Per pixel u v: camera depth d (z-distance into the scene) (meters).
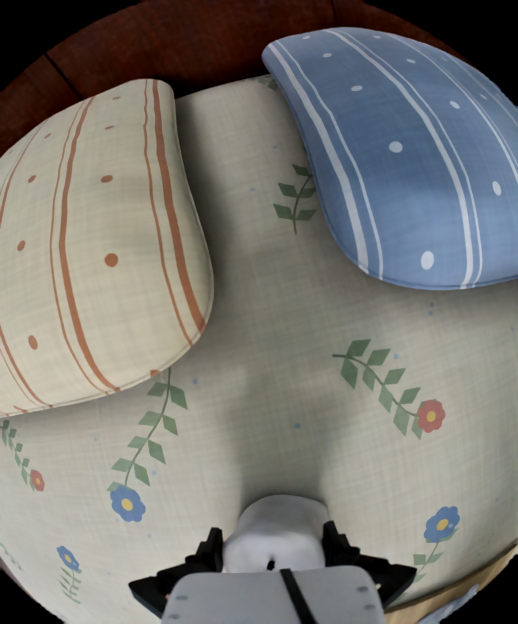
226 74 0.392
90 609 0.242
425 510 0.218
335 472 0.242
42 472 0.287
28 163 0.219
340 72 0.202
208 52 0.334
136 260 0.208
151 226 0.220
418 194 0.176
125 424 0.280
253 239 0.294
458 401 0.233
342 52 0.204
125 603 0.241
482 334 0.239
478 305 0.245
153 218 0.222
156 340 0.214
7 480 0.294
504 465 0.206
